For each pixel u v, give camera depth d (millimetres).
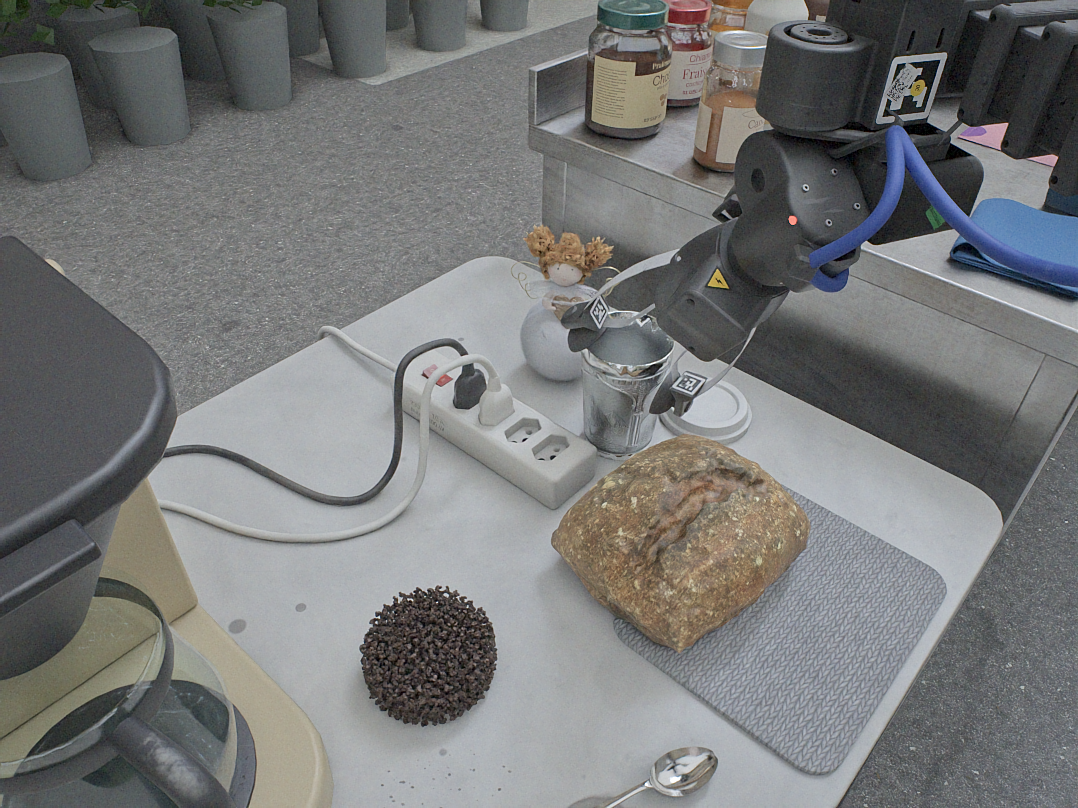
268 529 652
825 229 384
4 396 281
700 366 822
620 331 706
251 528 644
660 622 543
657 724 536
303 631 583
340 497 670
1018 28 346
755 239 413
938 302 703
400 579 619
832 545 647
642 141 888
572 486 676
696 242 469
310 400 770
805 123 374
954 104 998
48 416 273
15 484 250
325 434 736
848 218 389
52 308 321
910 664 573
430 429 744
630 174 858
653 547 555
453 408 711
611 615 599
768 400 785
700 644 577
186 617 539
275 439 730
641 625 557
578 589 616
